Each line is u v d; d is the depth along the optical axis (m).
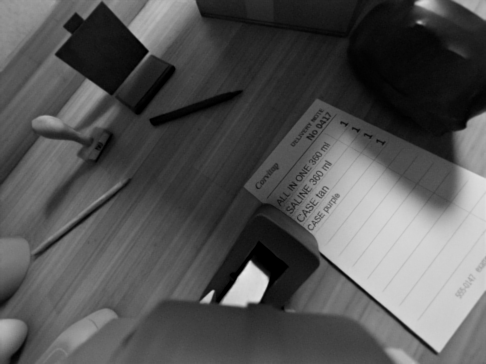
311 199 0.159
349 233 0.144
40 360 0.145
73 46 0.224
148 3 0.339
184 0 0.308
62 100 0.313
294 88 0.199
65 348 0.141
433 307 0.119
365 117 0.169
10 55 0.249
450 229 0.128
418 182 0.141
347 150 0.163
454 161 0.141
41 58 0.268
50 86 0.292
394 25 0.128
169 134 0.231
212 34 0.263
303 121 0.182
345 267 0.139
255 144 0.193
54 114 0.314
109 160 0.248
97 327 0.158
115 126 0.265
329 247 0.145
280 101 0.199
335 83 0.187
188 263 0.176
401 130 0.157
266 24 0.234
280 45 0.222
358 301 0.133
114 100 0.283
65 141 0.288
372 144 0.158
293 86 0.200
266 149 0.188
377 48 0.141
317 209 0.156
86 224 0.227
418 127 0.154
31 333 0.203
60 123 0.202
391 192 0.144
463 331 0.114
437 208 0.133
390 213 0.141
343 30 0.192
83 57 0.233
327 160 0.165
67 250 0.223
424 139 0.150
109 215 0.220
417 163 0.145
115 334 0.052
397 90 0.140
